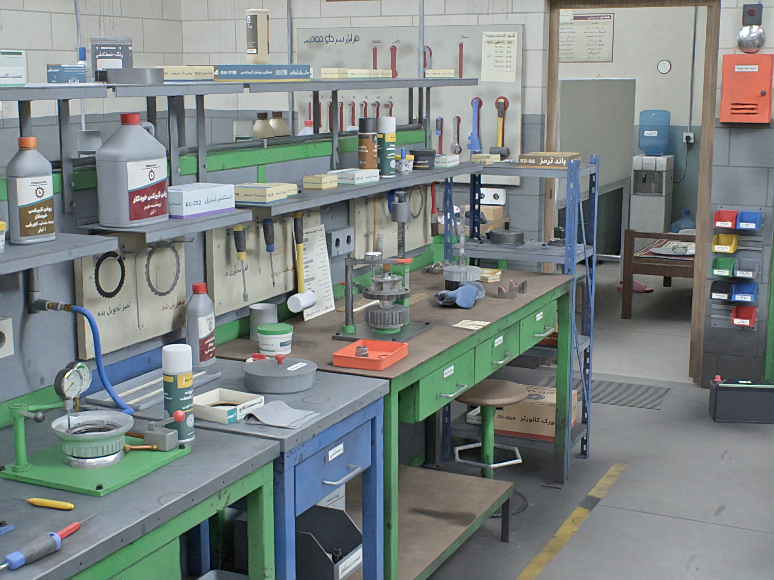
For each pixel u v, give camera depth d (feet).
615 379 20.904
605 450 17.004
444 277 14.025
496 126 20.992
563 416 15.372
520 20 20.606
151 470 7.729
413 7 21.452
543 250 15.733
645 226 33.426
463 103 21.194
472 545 13.611
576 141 25.097
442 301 13.162
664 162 32.871
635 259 25.827
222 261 11.103
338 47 22.107
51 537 6.409
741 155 19.349
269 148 11.927
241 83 10.119
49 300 8.822
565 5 20.550
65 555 6.406
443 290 14.099
